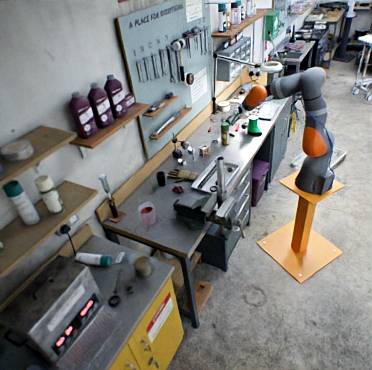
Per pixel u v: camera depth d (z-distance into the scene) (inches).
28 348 51.53
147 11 72.22
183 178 85.82
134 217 75.79
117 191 78.31
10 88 49.48
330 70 241.48
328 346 81.11
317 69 71.38
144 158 87.51
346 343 81.31
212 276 101.22
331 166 137.21
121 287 61.14
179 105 95.27
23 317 46.01
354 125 170.90
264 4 147.15
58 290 49.24
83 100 57.61
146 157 88.29
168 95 85.04
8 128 50.70
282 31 181.94
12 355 52.34
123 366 57.15
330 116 181.57
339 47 286.81
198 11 92.43
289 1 180.46
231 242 100.09
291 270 99.90
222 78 114.54
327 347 80.93
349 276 96.91
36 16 50.54
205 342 84.64
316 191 84.77
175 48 83.96
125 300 58.78
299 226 98.69
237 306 92.17
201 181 83.03
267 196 130.18
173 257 101.60
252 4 121.28
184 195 73.33
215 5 104.01
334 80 224.67
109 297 59.59
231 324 87.99
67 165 63.42
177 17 83.53
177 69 89.52
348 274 97.50
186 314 86.23
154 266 64.50
